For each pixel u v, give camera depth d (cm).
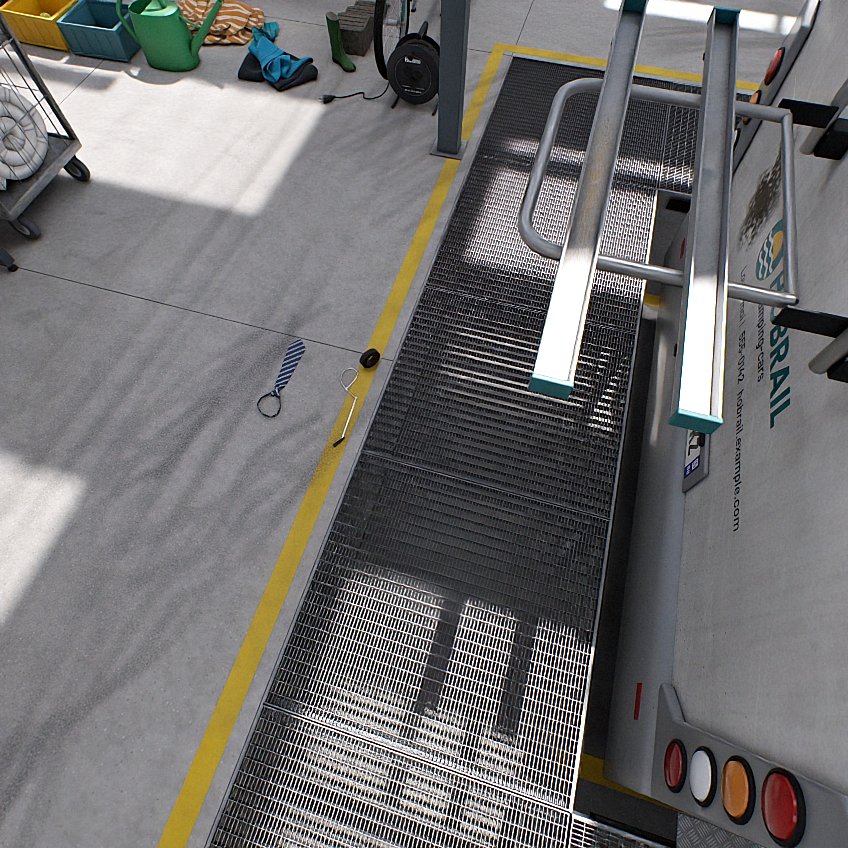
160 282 226.6
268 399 199.7
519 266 229.7
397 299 221.5
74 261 232.5
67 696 154.1
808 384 119.2
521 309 219.0
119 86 292.0
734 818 98.3
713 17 135.1
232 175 257.8
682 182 254.6
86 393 201.4
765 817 88.9
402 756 149.5
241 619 163.6
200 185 254.6
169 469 186.8
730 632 124.3
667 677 148.4
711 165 113.3
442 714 204.1
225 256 233.3
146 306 220.6
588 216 106.3
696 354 90.9
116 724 150.8
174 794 143.1
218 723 150.7
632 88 127.9
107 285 226.0
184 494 182.5
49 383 203.5
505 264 230.2
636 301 222.2
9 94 211.6
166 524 177.6
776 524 117.2
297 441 191.6
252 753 148.2
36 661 158.5
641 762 143.3
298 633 173.7
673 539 167.1
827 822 77.8
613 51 133.3
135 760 146.8
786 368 130.4
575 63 299.6
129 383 203.3
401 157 263.2
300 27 318.5
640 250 235.7
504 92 289.1
